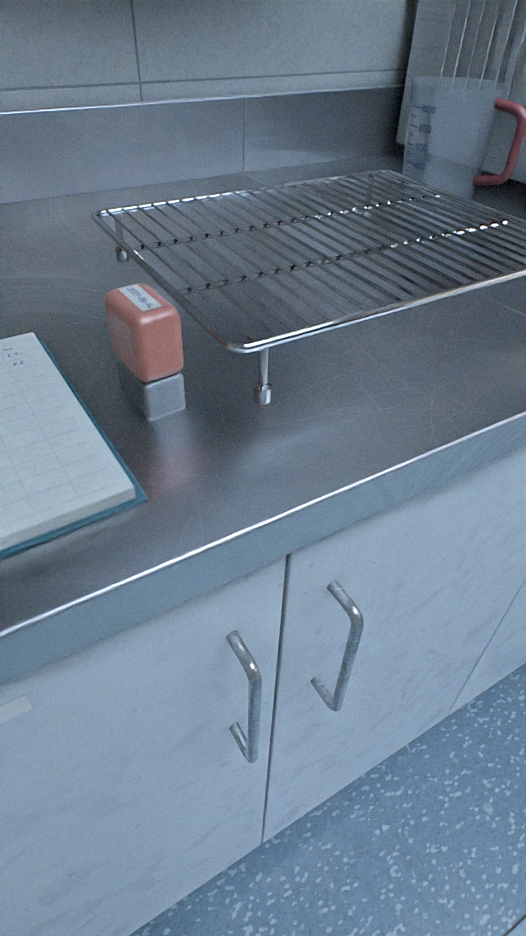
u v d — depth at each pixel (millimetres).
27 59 652
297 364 436
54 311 493
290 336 368
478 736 1100
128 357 351
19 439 341
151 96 741
